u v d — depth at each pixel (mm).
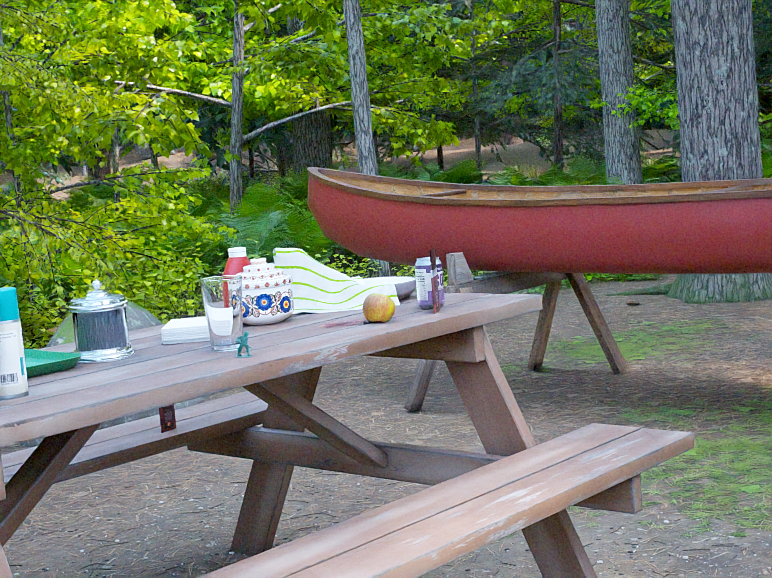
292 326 3067
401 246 5883
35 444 5543
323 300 3346
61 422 2223
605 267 5186
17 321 2385
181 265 8778
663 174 14094
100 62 7981
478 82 17340
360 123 8838
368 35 12123
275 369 2599
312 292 3347
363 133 8843
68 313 7532
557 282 6250
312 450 3526
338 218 6194
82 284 10099
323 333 2913
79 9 15002
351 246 6236
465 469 3180
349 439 3235
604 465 2823
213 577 2279
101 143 11243
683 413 5190
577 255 5205
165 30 19357
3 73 7189
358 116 8838
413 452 3285
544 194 6104
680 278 8599
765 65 20728
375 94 13589
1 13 7145
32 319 7963
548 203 5212
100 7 13775
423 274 3167
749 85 8180
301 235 10762
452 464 3205
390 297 3325
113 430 3627
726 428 4885
